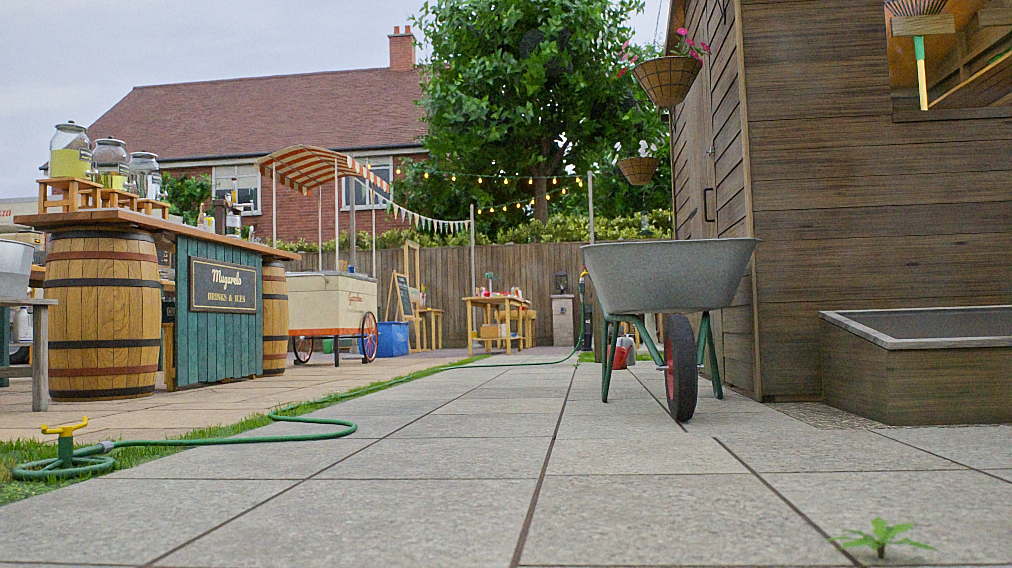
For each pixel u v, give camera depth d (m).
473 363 6.749
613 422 2.339
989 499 1.194
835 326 2.493
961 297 2.716
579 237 13.848
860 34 2.812
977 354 2.034
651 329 7.615
